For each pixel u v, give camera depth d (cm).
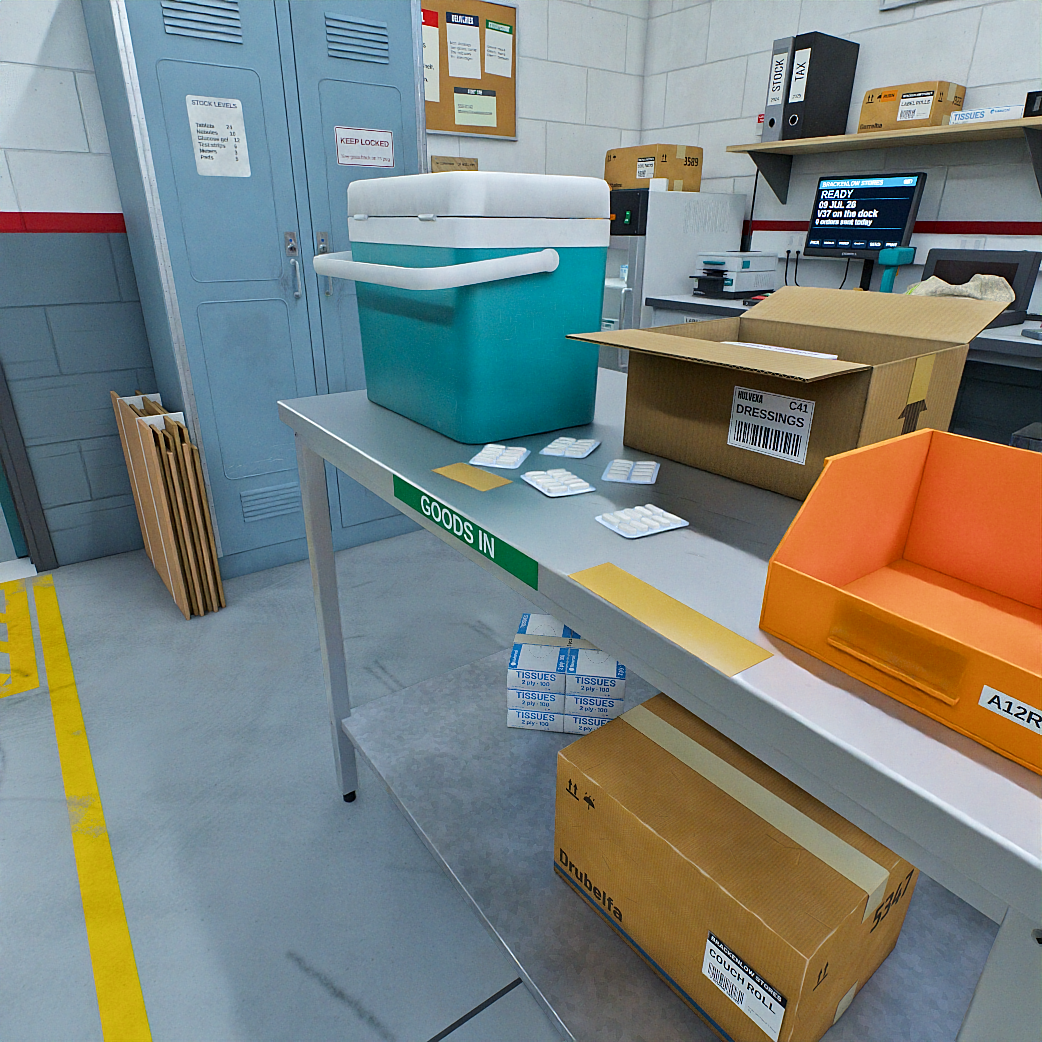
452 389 95.4
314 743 170.0
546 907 104.7
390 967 119.1
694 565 63.4
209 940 123.3
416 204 91.5
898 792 39.4
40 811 149.8
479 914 104.5
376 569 255.1
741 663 49.2
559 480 82.7
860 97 255.7
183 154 198.6
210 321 216.6
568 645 143.2
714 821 89.5
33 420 235.9
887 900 86.5
